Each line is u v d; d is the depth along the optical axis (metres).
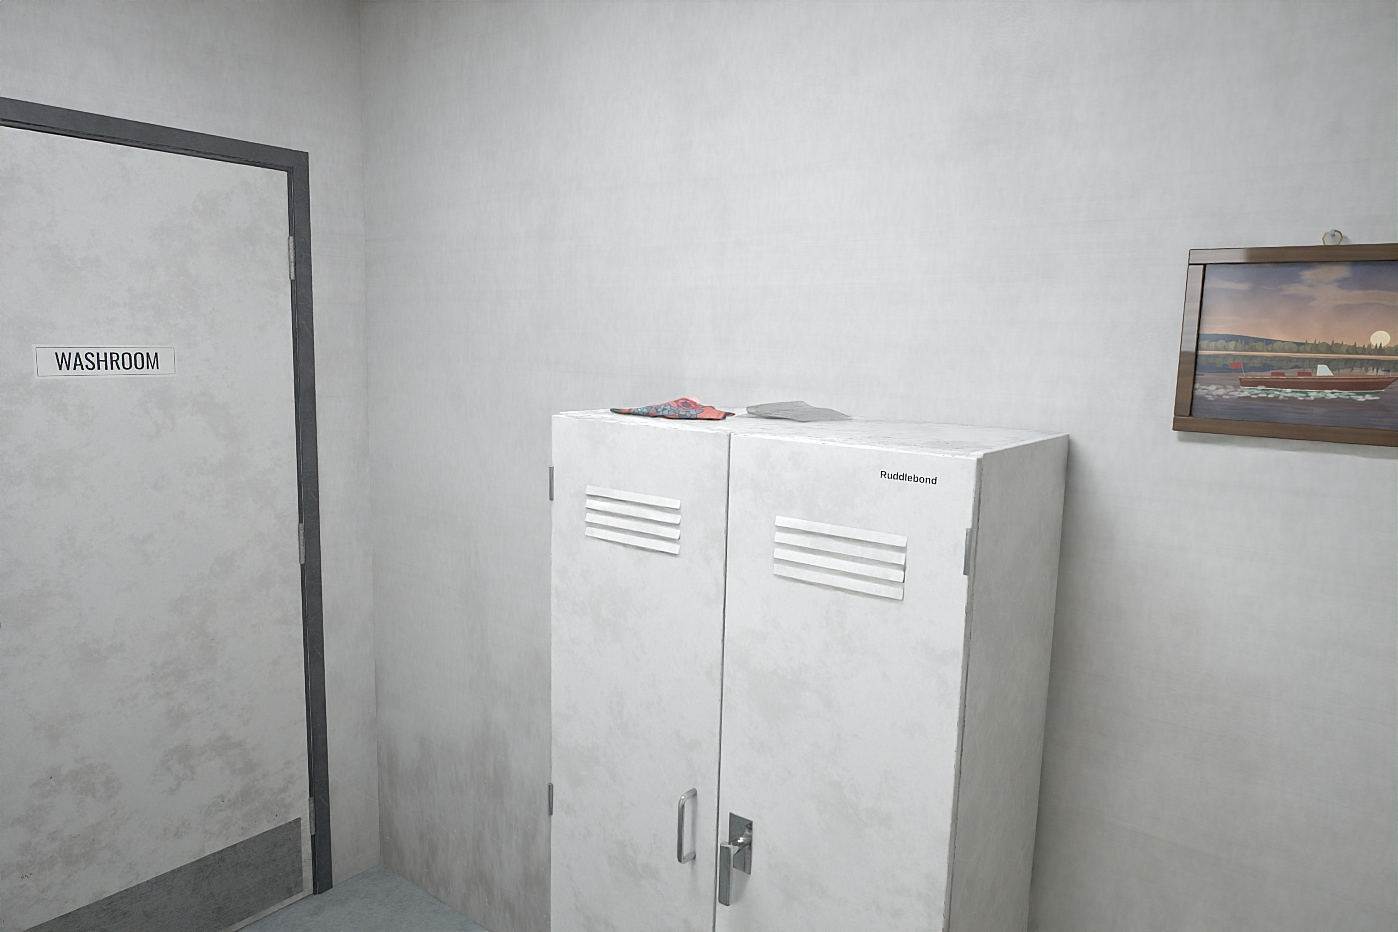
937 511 1.186
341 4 2.451
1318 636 1.290
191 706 2.332
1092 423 1.448
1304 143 1.245
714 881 1.479
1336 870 1.303
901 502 1.216
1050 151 1.447
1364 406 1.225
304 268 2.442
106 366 2.096
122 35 2.049
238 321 2.325
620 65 1.959
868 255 1.654
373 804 2.802
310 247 2.449
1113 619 1.457
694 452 1.419
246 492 2.388
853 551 1.264
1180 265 1.352
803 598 1.323
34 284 1.968
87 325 2.057
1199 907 1.419
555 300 2.144
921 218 1.587
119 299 2.103
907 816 1.255
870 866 1.298
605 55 1.982
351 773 2.729
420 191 2.409
